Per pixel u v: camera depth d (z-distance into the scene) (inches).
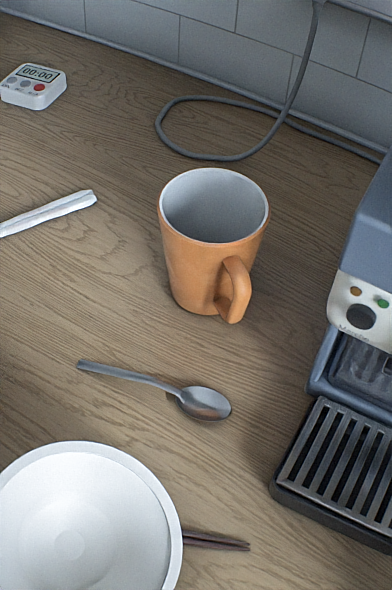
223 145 26.34
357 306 11.59
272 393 19.29
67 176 24.68
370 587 15.74
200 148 26.14
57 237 22.67
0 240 22.45
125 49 30.46
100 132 26.48
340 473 16.53
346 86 25.66
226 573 15.86
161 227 18.33
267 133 27.04
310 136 27.12
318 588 15.70
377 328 11.87
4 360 19.42
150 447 17.98
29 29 31.88
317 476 16.46
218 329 20.62
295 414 18.89
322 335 20.71
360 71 24.77
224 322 20.80
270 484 16.97
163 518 15.26
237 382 19.46
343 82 25.60
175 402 18.92
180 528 15.17
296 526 16.75
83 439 17.99
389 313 11.41
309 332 20.75
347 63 24.84
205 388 18.95
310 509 16.22
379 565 16.12
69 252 22.26
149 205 23.90
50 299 20.96
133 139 26.28
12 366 19.31
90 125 26.75
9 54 30.24
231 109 27.98
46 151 25.57
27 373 19.19
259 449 18.13
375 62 24.08
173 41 28.91
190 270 18.72
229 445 18.16
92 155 25.53
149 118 27.24
